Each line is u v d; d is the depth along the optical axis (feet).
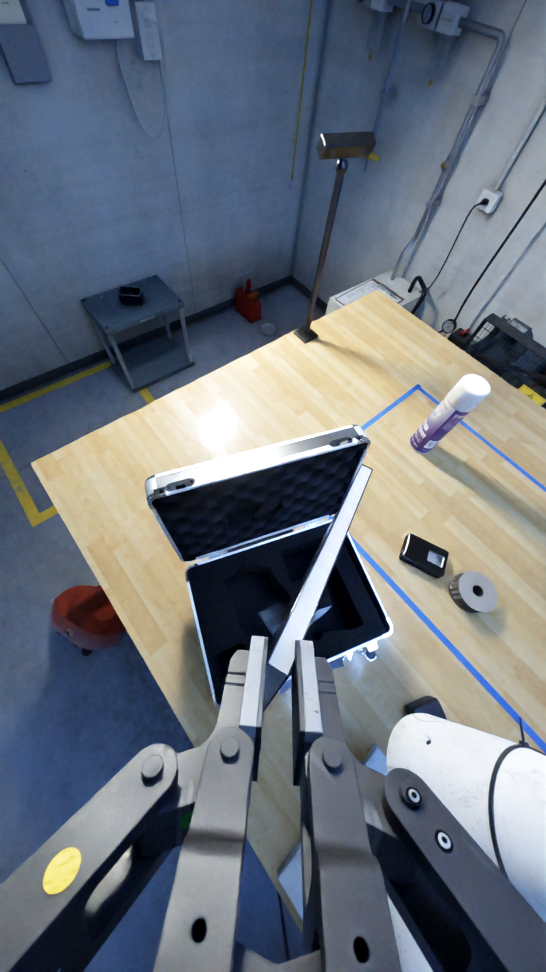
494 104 3.871
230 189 5.618
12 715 3.752
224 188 5.542
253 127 5.141
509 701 1.976
